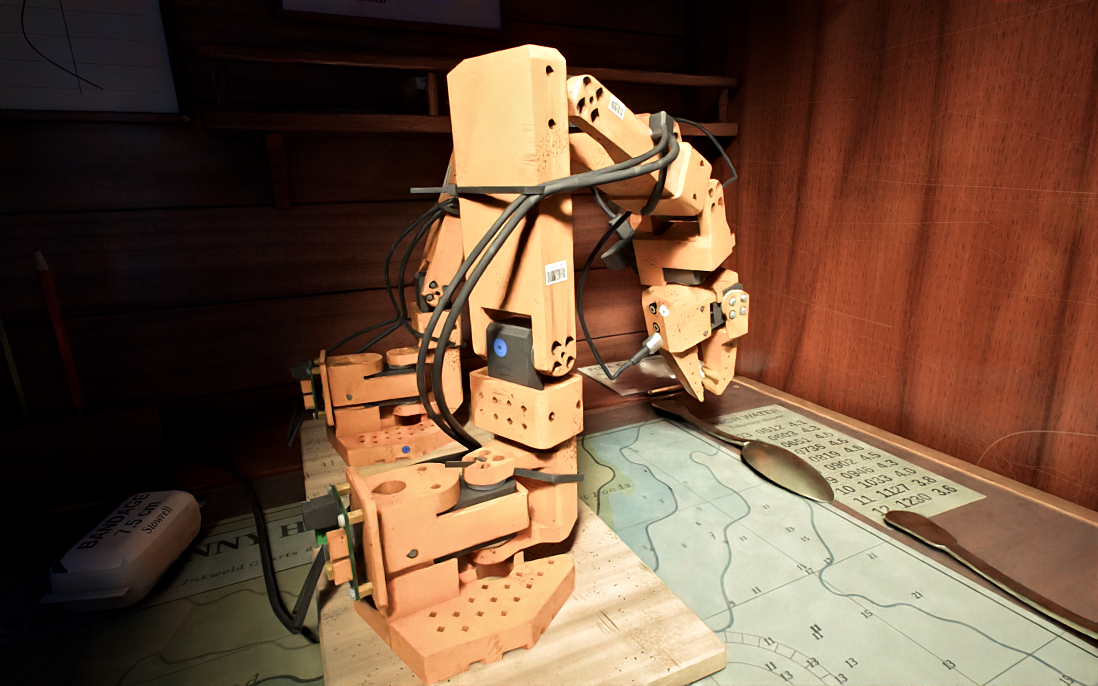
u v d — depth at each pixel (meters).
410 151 0.595
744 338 0.680
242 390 0.582
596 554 0.335
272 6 0.509
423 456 0.464
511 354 0.283
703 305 0.405
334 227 0.581
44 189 0.480
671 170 0.329
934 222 0.466
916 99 0.466
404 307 0.491
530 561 0.306
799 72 0.561
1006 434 0.441
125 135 0.494
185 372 0.555
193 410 0.566
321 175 0.565
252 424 0.581
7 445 0.430
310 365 0.452
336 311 0.601
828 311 0.569
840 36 0.517
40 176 0.477
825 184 0.552
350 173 0.576
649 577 0.315
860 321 0.539
